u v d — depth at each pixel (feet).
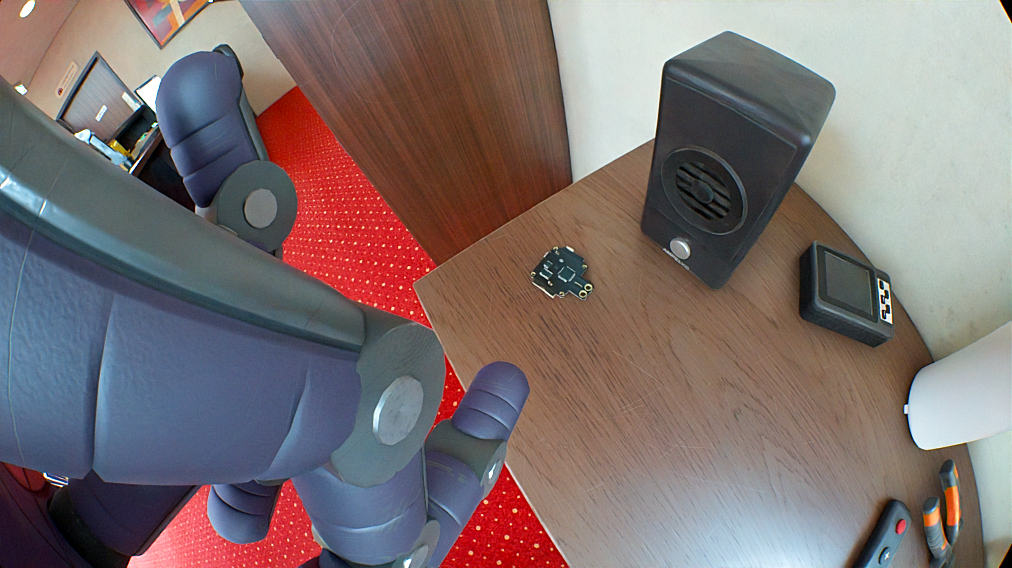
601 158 2.082
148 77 4.708
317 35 1.016
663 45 1.000
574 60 1.598
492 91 1.718
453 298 0.916
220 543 2.241
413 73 1.412
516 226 0.976
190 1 4.019
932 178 0.278
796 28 0.468
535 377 0.761
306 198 4.575
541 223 0.959
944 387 0.231
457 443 0.266
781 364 0.599
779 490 0.468
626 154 1.009
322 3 0.911
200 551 2.186
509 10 1.342
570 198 0.977
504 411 0.295
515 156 2.210
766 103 0.324
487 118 1.855
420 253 3.387
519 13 1.377
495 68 1.604
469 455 0.256
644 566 0.490
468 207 2.367
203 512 2.483
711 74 0.373
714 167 0.476
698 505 0.524
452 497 0.217
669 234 0.739
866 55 0.312
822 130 0.605
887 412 0.407
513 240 0.956
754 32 0.612
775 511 0.447
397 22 1.158
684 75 0.402
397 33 1.203
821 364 0.556
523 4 1.339
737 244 0.542
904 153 0.348
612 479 0.609
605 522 0.566
